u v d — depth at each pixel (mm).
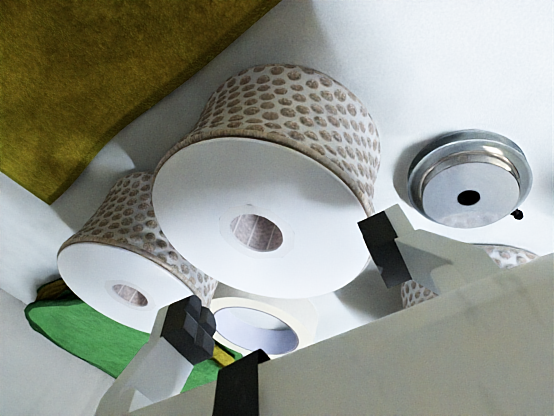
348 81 178
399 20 155
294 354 79
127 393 106
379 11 154
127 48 189
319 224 151
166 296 225
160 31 178
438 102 174
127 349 383
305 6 160
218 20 168
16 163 276
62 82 214
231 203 156
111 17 180
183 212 167
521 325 61
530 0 140
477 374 58
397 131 189
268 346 352
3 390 440
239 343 351
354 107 173
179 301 132
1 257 402
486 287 70
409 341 68
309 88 167
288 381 74
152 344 120
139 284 224
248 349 350
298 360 77
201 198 158
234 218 172
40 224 336
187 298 132
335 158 136
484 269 81
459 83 166
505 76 159
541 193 193
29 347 474
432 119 180
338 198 140
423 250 95
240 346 350
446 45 157
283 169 137
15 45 206
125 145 243
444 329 66
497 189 177
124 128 233
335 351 74
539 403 52
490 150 173
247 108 150
